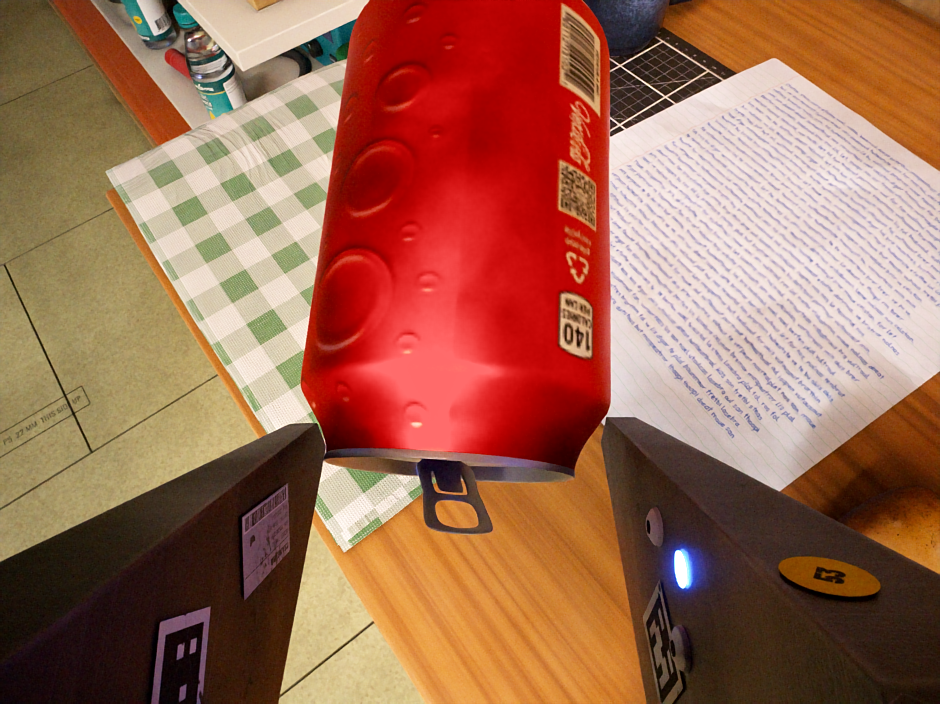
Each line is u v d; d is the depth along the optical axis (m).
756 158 0.440
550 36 0.124
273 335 0.377
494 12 0.121
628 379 0.357
